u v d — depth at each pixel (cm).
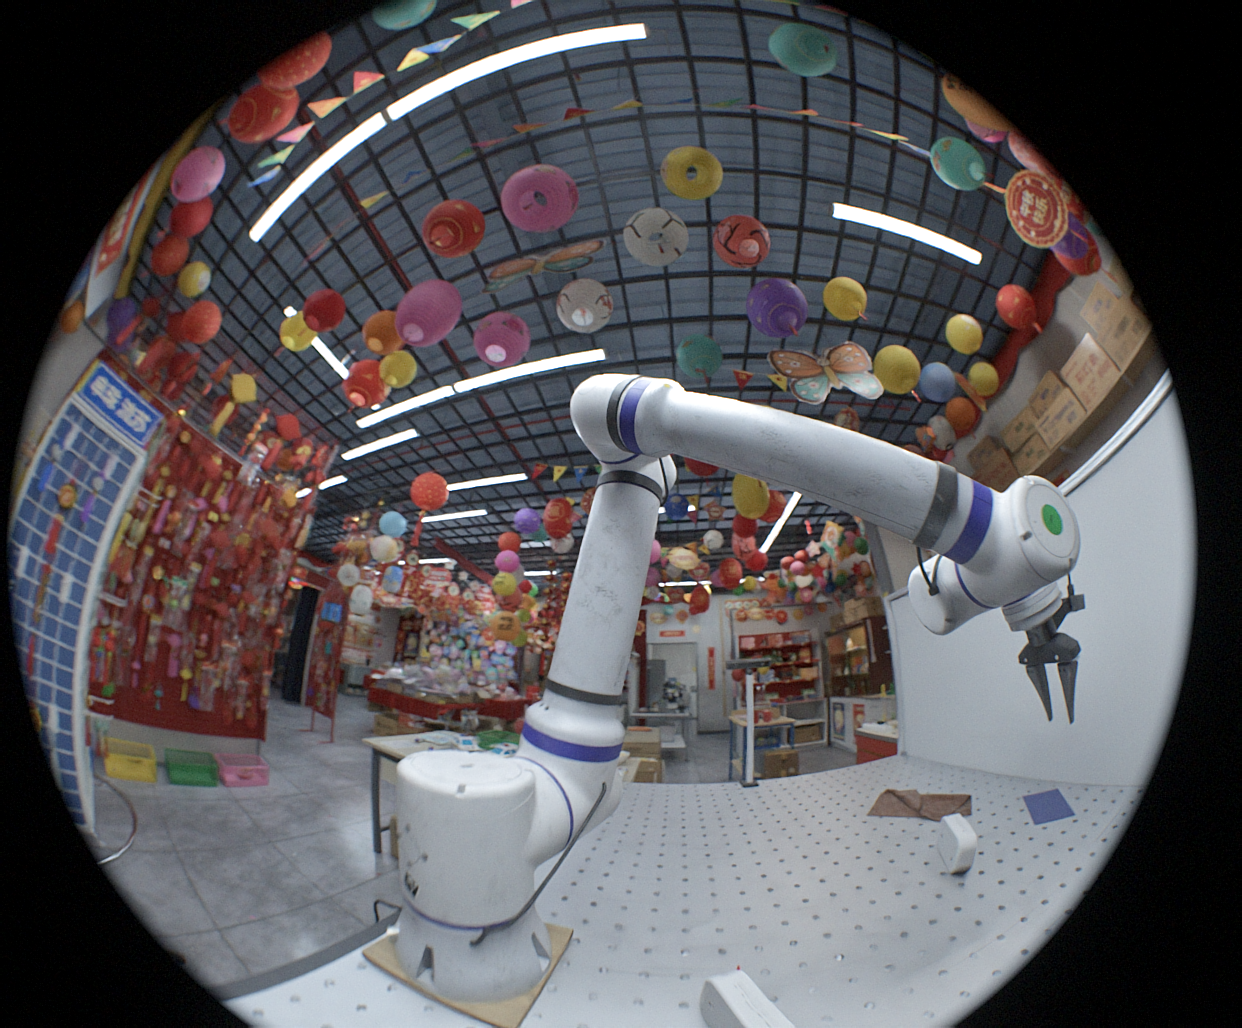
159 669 71.3
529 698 625.9
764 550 474.1
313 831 97.4
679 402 35.6
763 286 100.3
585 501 311.8
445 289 105.9
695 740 546.9
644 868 43.4
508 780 26.5
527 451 438.2
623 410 39.0
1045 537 10.0
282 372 248.6
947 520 18.2
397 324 102.6
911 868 20.7
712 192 71.8
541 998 11.9
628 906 31.5
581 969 17.4
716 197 135.7
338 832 109.0
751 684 100.9
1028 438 86.5
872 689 288.1
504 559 391.3
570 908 30.6
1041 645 15.6
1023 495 12.0
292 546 203.4
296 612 397.9
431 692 370.6
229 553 142.5
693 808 73.0
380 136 66.5
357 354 257.3
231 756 108.1
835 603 472.8
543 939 19.4
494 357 150.9
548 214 74.3
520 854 22.6
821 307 203.3
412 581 480.7
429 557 616.1
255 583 165.0
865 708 277.0
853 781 67.8
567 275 209.8
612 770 39.7
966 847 14.2
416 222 146.4
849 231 130.1
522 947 16.6
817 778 79.4
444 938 14.1
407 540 511.2
